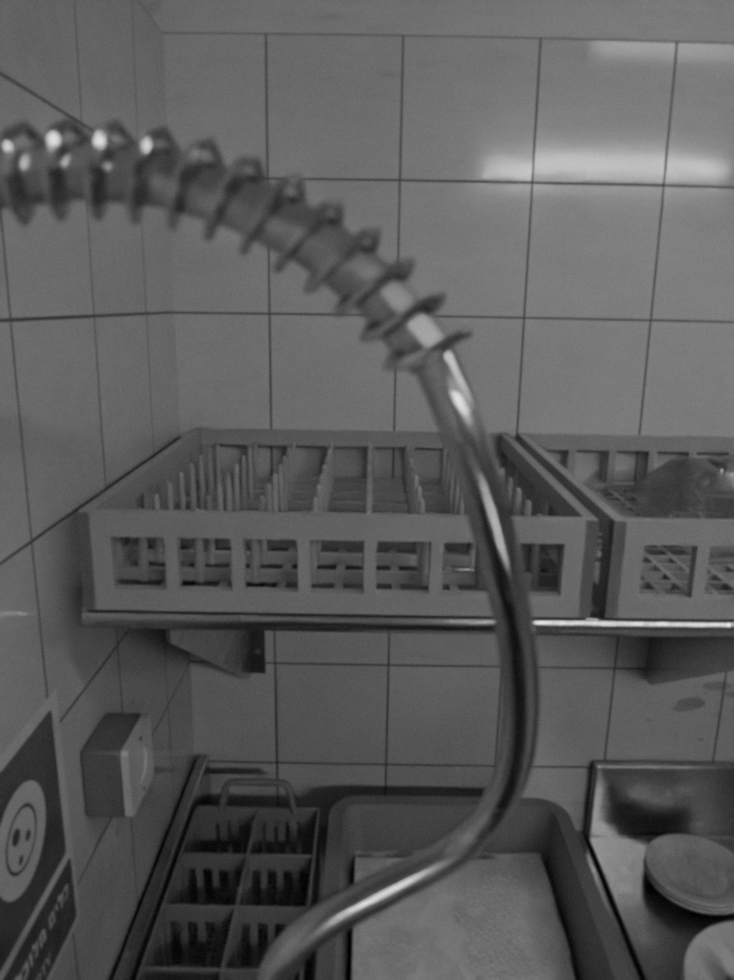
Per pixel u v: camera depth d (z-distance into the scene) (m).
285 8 1.068
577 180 1.123
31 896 0.692
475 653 1.310
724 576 0.824
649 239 1.142
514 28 1.073
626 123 1.103
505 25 1.072
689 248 1.145
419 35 1.076
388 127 1.106
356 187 1.127
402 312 0.217
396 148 1.113
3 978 0.637
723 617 0.736
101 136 0.209
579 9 1.066
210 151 0.221
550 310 1.169
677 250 1.146
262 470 1.233
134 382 0.982
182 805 1.213
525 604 0.256
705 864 1.272
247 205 0.215
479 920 1.091
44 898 0.720
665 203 1.130
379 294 0.221
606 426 1.213
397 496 1.107
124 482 0.833
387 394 1.202
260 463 1.231
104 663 0.884
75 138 0.769
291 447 1.148
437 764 1.364
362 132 1.108
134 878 1.008
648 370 1.190
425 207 1.133
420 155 1.116
